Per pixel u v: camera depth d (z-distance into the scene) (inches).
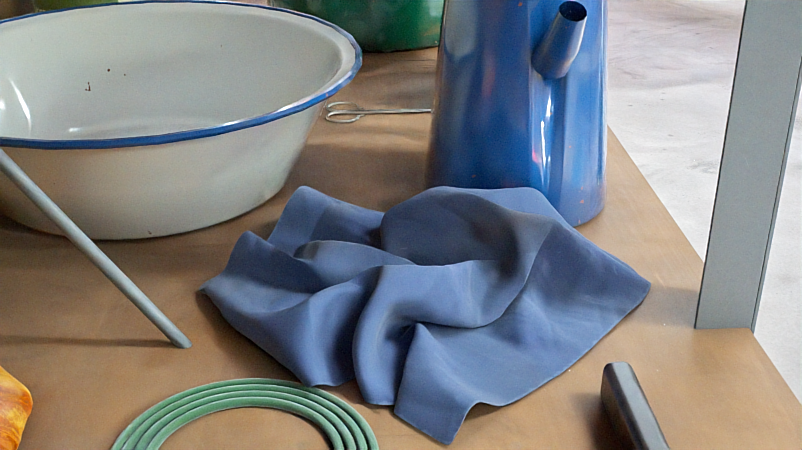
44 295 24.88
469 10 26.17
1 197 26.99
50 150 24.33
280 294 24.77
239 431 20.17
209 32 35.02
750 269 22.98
